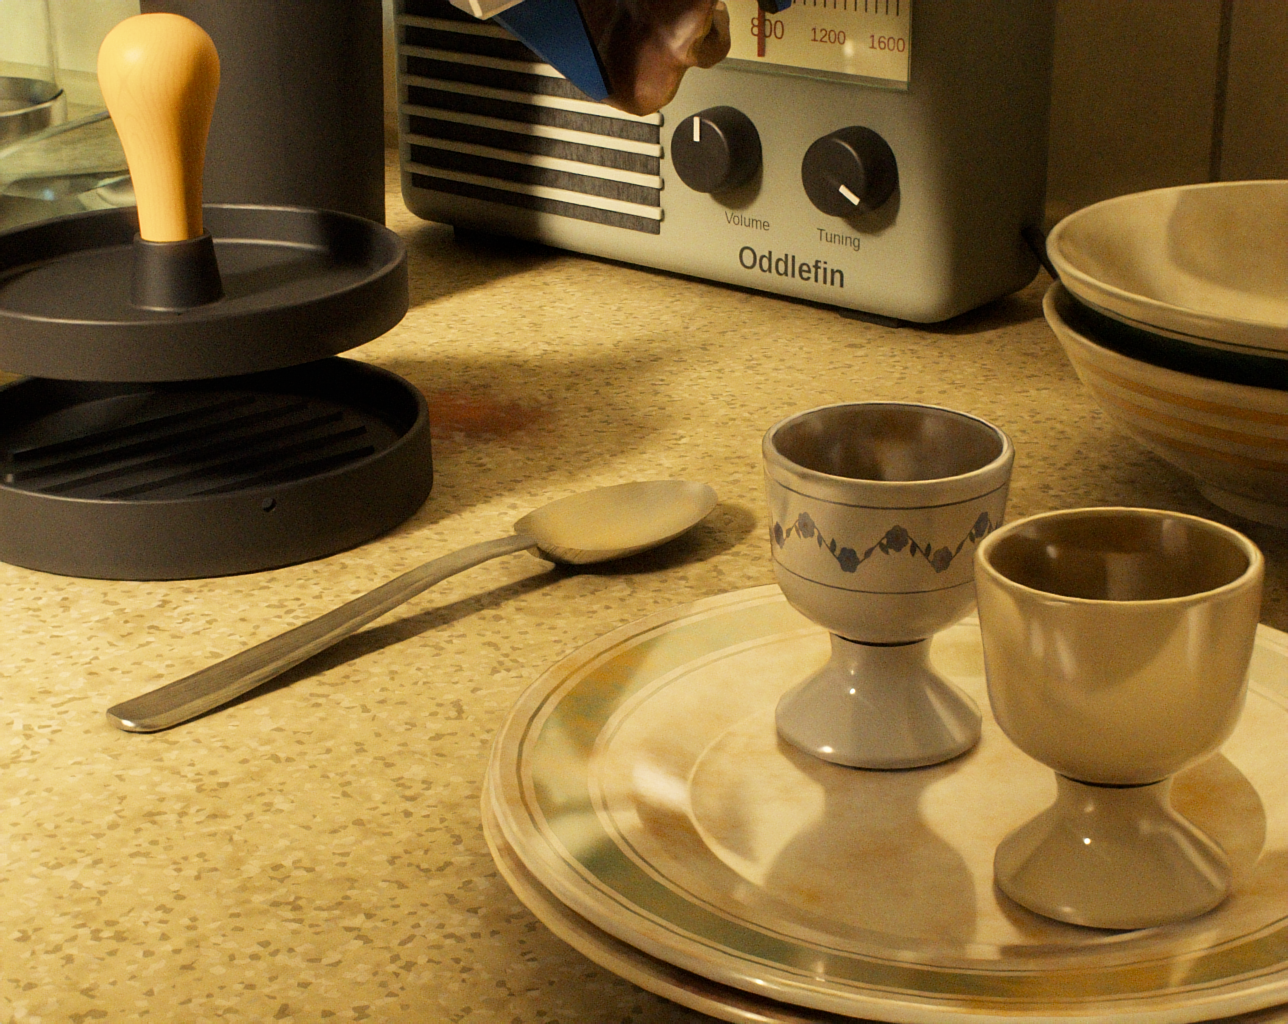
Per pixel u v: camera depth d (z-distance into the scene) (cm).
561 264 88.7
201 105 62.2
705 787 47.0
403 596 57.1
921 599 46.0
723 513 64.7
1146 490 65.9
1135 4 87.2
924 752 47.5
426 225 94.4
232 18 76.2
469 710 53.5
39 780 50.6
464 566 58.3
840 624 46.6
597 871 42.3
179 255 63.4
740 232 82.1
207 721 53.2
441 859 47.3
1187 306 68.9
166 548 60.4
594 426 71.5
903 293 78.4
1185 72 86.9
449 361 77.8
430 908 45.5
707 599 53.2
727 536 63.1
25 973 43.5
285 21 76.4
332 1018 42.0
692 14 61.5
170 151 62.4
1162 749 40.2
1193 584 42.9
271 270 67.4
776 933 40.8
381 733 52.5
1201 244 70.0
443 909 45.5
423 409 66.3
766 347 78.7
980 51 76.2
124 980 43.3
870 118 77.3
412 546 62.7
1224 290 69.7
